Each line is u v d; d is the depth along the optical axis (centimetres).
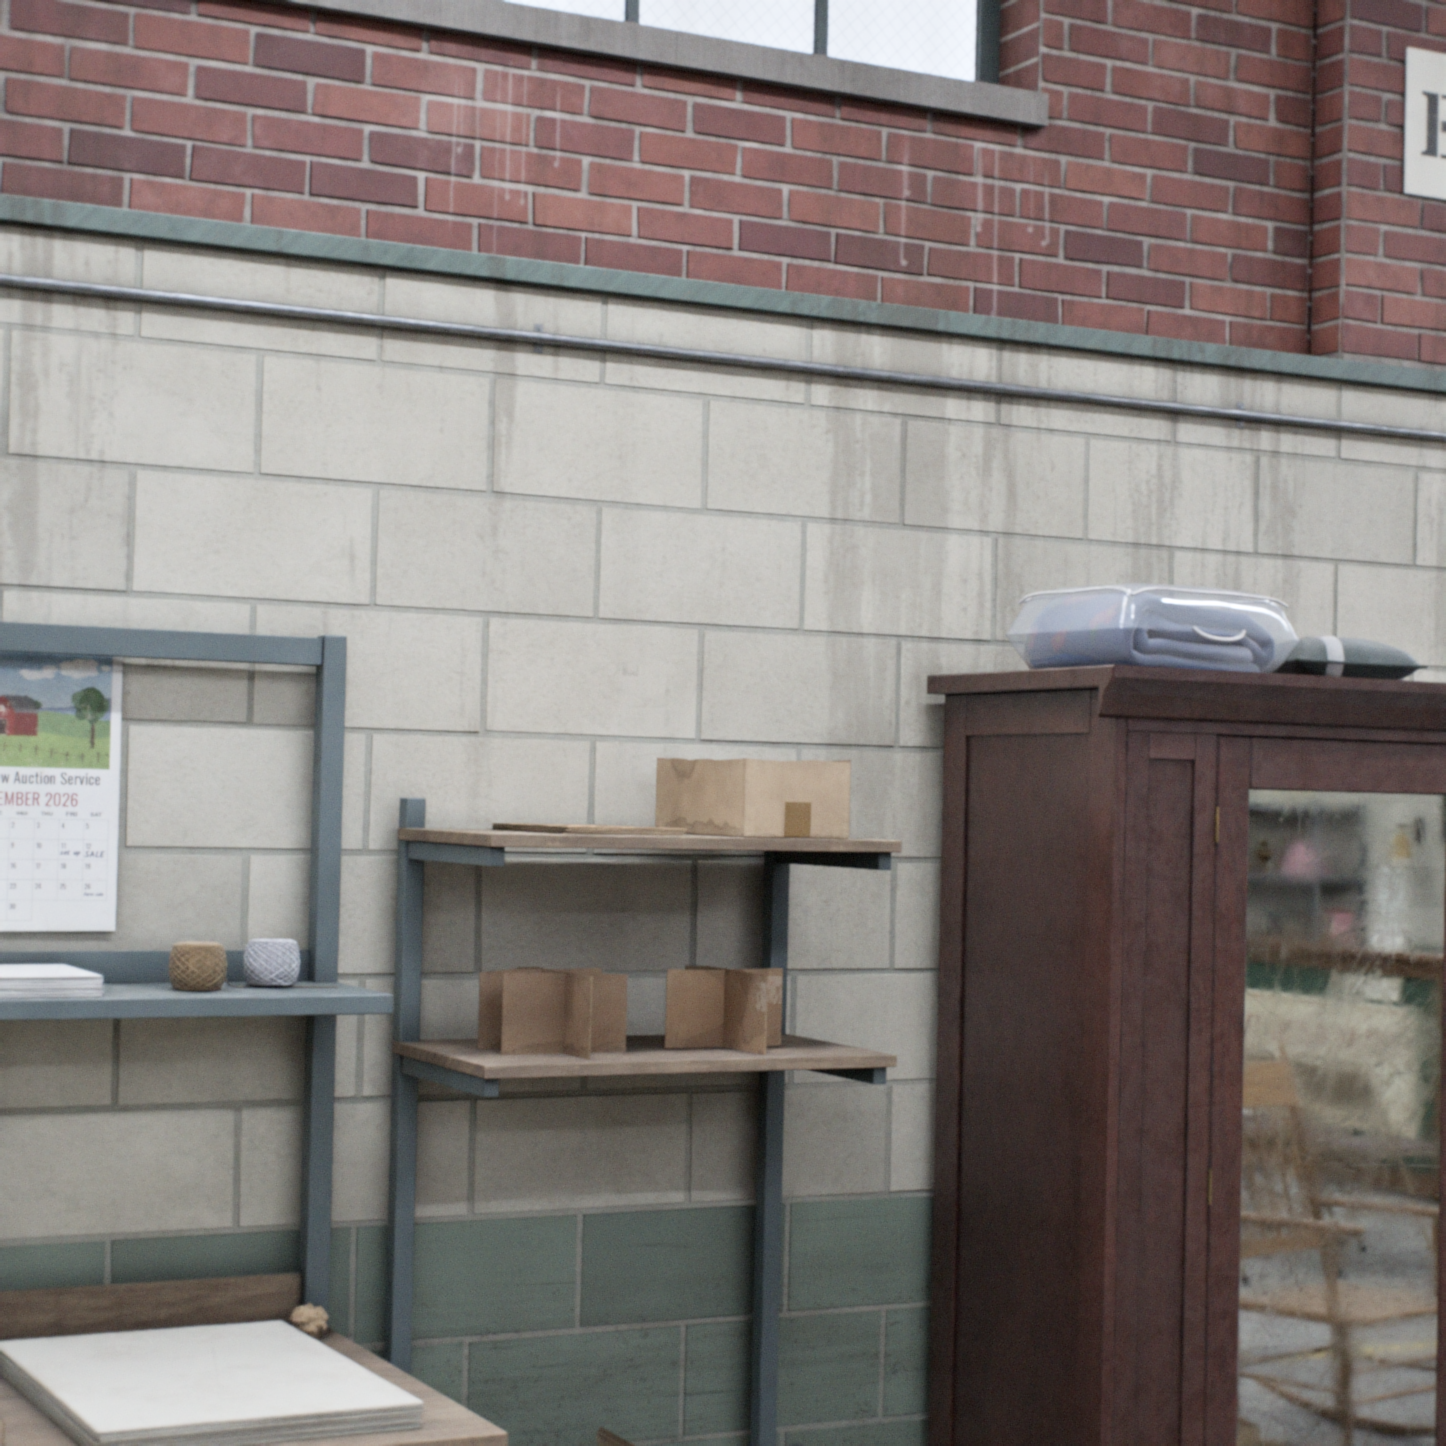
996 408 494.2
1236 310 532.3
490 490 447.5
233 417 427.1
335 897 426.5
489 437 447.6
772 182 484.7
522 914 449.0
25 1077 410.6
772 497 472.0
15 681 410.1
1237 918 446.8
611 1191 455.9
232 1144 425.6
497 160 459.5
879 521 482.1
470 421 445.8
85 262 416.5
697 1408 462.9
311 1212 424.1
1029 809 458.9
